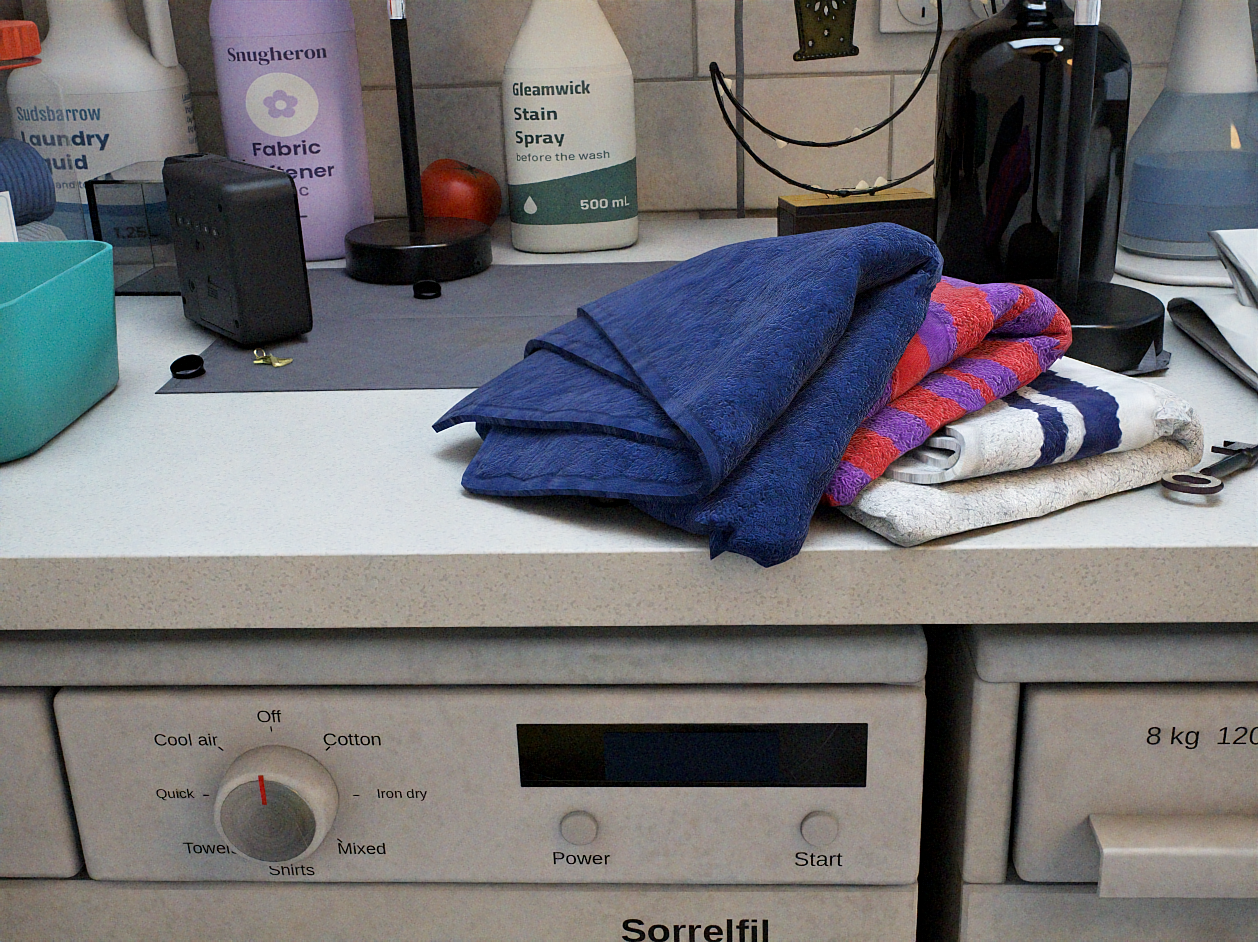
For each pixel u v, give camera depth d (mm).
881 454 556
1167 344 772
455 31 1113
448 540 562
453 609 561
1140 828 610
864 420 566
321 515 590
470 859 647
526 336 827
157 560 560
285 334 821
